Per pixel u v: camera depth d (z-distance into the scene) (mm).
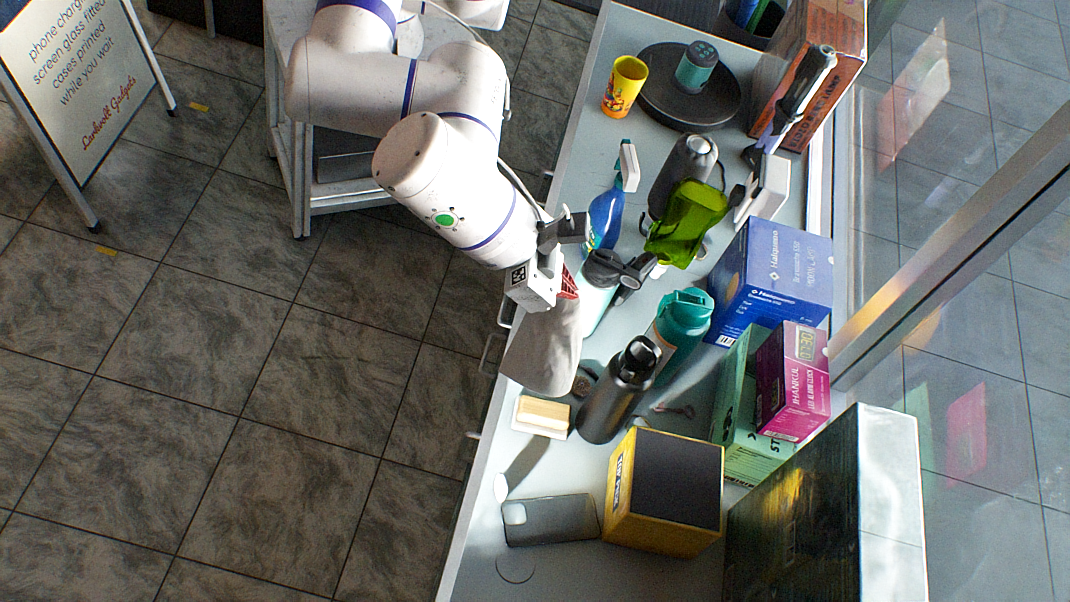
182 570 1822
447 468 2077
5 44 1798
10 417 1907
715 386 1708
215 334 2123
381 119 1020
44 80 1923
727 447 1507
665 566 1486
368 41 1029
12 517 1801
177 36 2605
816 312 1622
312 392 2101
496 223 998
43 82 1921
